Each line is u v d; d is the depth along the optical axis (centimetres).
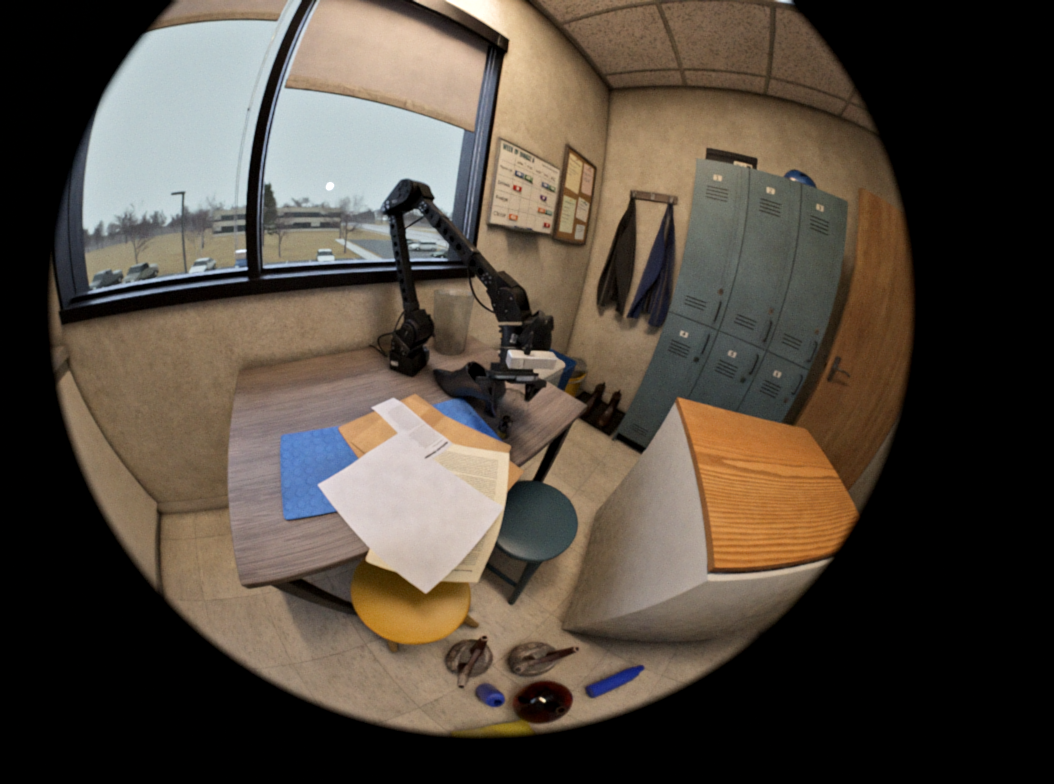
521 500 62.0
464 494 37.6
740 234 75.7
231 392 52.5
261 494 25.2
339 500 30.7
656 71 93.6
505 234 114.2
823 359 52.3
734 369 82.6
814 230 42.3
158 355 31.9
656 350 117.3
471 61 73.1
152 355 30.1
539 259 138.3
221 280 47.0
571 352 204.7
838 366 36.9
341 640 21.8
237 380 49.1
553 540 48.2
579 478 112.0
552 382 121.3
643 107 123.4
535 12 72.7
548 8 69.6
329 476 34.7
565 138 120.7
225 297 46.5
